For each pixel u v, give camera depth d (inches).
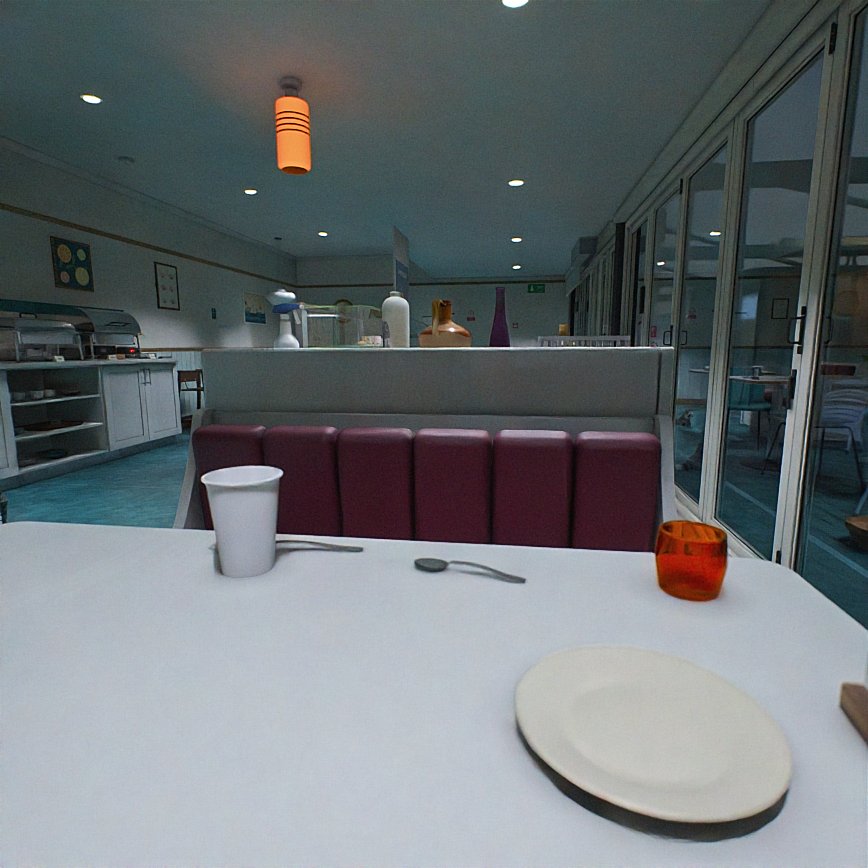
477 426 53.60
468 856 11.10
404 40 87.36
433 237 244.14
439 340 66.78
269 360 58.25
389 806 12.32
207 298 287.62
